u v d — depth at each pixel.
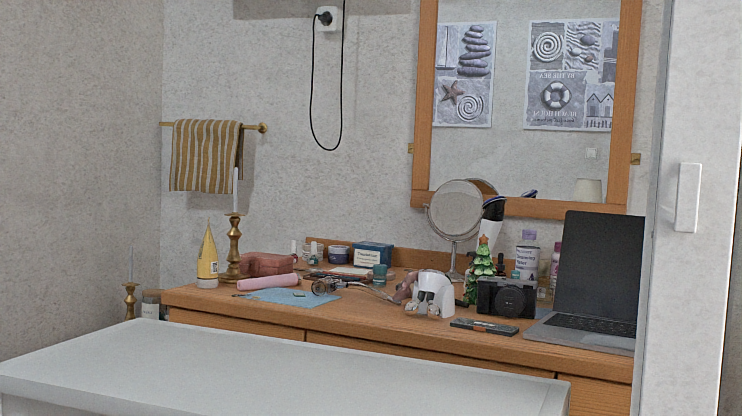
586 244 1.523
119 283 2.278
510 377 1.079
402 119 2.030
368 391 0.994
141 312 2.377
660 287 0.877
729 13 0.826
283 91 2.186
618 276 1.483
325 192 2.150
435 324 1.423
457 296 1.690
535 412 0.942
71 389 0.957
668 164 0.864
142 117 2.309
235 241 1.749
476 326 1.382
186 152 2.255
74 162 2.080
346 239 2.132
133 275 2.330
